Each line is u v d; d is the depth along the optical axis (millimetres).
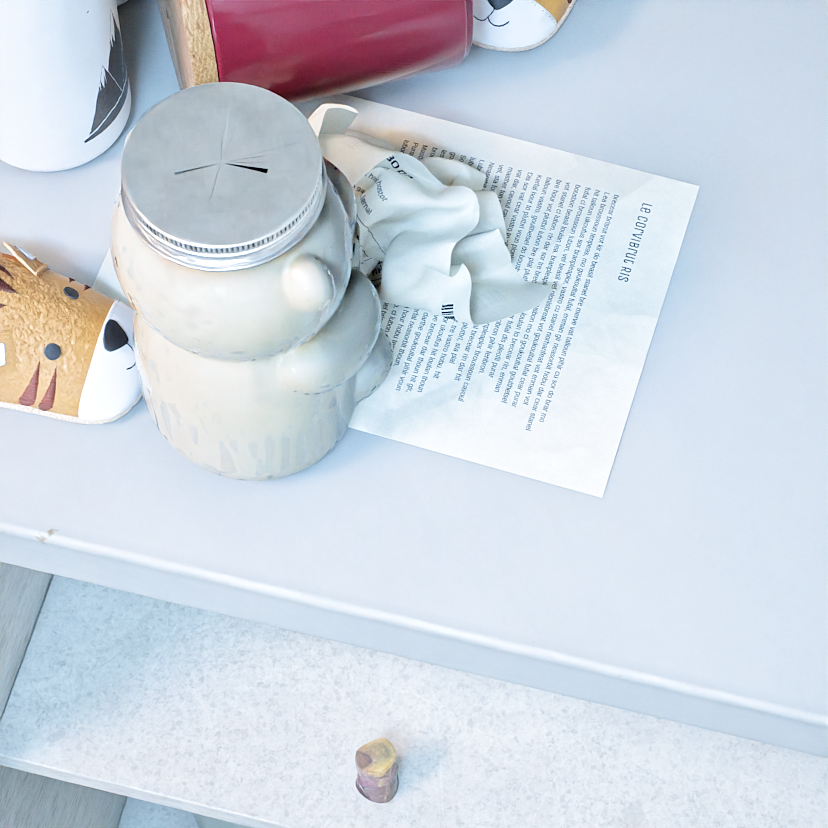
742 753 1369
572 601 955
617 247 1033
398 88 1074
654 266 1029
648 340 1011
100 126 1033
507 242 1034
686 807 1353
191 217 835
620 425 992
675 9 1095
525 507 975
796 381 1003
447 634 950
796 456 986
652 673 940
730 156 1057
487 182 1049
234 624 1406
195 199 839
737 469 983
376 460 985
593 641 947
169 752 1369
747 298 1022
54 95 997
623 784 1360
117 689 1387
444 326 1014
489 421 993
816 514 973
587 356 1008
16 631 1371
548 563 963
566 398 998
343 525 971
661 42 1087
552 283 1025
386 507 975
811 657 944
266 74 1001
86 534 969
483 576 960
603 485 979
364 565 962
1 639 1343
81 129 1025
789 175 1052
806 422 994
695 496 977
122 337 984
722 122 1066
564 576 960
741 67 1080
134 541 967
